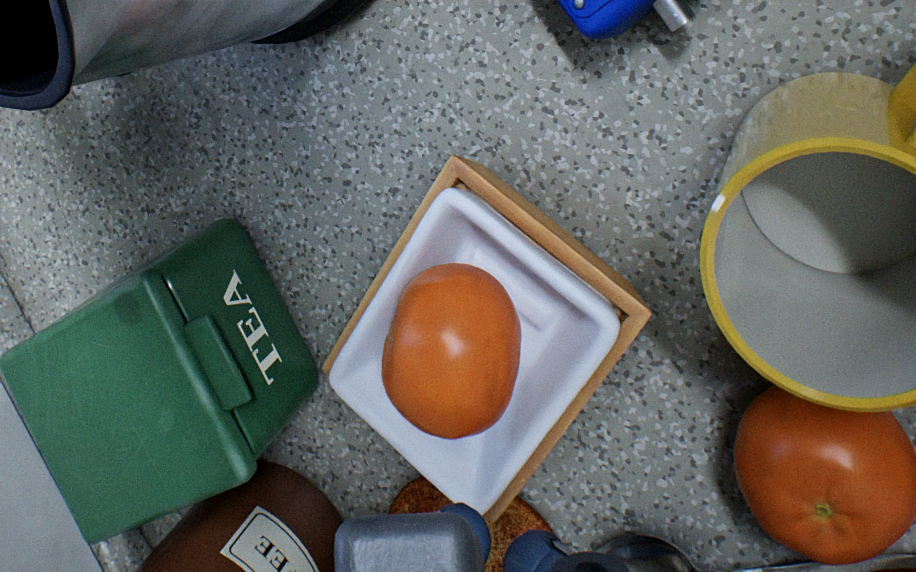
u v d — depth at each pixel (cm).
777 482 36.8
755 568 41.7
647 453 44.1
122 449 46.4
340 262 49.6
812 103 34.2
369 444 50.5
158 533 57.9
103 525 47.7
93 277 57.0
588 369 39.4
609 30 38.8
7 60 36.4
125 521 47.0
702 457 43.0
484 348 38.3
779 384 31.9
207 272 47.6
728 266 34.5
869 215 38.0
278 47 49.2
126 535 57.4
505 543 46.9
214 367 44.1
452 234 42.7
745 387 41.8
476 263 43.5
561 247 40.6
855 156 37.9
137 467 46.1
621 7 38.1
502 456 42.4
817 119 32.2
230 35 38.4
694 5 40.3
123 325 45.1
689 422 43.1
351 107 47.9
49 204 57.6
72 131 56.0
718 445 42.7
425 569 12.3
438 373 38.2
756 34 39.4
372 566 12.4
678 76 41.0
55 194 57.3
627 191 42.7
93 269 56.9
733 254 35.7
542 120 43.8
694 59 40.6
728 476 42.7
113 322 45.4
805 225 39.1
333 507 51.7
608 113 42.5
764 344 32.9
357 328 44.0
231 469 43.7
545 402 40.9
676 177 41.7
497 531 47.0
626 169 42.5
